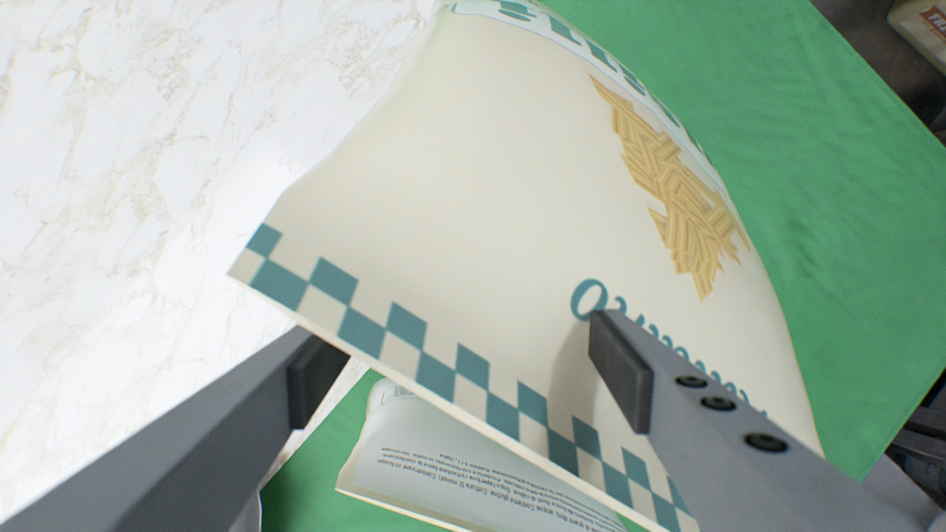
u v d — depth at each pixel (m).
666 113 0.203
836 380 0.508
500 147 0.117
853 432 0.510
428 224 0.097
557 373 0.102
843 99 0.512
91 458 0.415
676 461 0.065
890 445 0.903
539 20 0.182
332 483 0.442
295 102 0.439
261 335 0.433
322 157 0.441
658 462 0.106
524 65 0.148
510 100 0.131
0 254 0.407
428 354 0.082
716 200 0.178
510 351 0.096
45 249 0.411
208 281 0.428
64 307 0.413
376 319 0.079
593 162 0.133
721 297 0.142
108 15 0.419
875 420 0.514
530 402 0.091
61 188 0.413
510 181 0.113
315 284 0.076
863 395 0.512
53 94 0.413
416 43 0.164
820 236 0.507
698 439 0.059
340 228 0.087
